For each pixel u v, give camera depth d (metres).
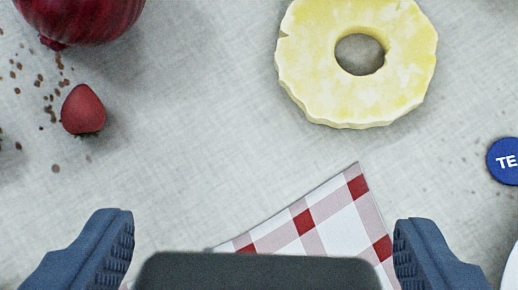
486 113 0.404
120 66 0.413
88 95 0.384
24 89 0.411
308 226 0.388
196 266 0.089
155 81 0.411
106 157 0.400
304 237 0.387
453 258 0.176
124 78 0.412
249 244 0.386
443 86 0.408
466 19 0.418
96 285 0.168
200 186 0.396
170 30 0.419
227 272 0.088
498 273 0.382
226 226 0.390
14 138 0.403
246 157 0.399
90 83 0.411
